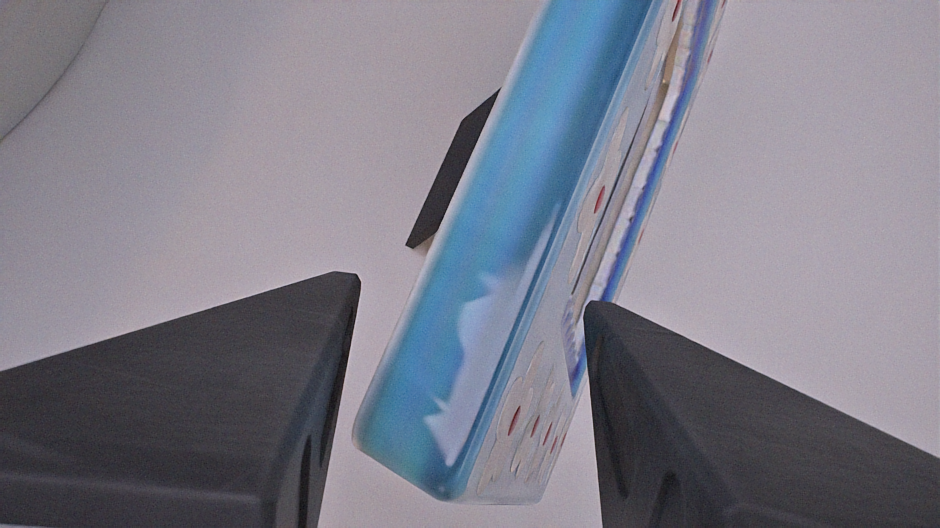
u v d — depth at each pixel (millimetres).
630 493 82
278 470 56
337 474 237
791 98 272
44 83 245
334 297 99
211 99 257
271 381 70
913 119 274
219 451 56
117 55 258
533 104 100
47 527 53
